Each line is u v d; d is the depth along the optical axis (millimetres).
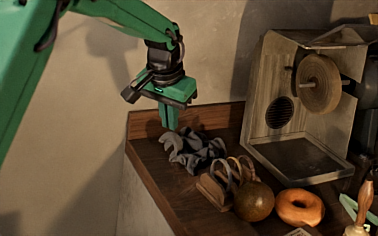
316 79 1127
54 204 1104
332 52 1219
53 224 1115
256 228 887
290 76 1229
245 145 1189
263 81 1184
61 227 1127
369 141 1209
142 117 1150
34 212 1083
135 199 1082
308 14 1385
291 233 840
